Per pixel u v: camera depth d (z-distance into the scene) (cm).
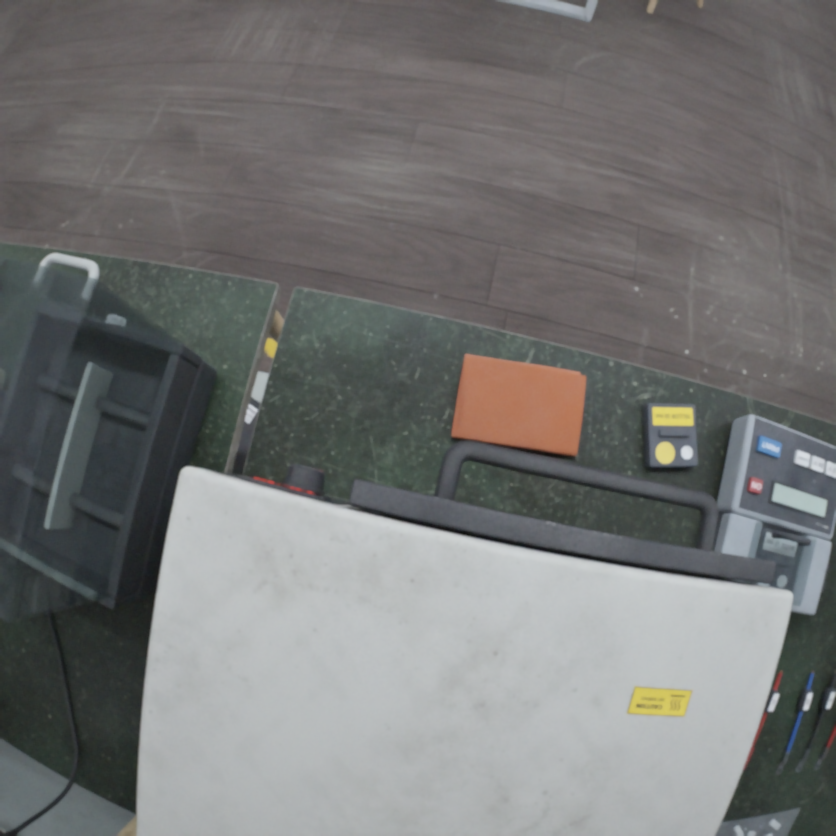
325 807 29.3
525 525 35.6
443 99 156.5
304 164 151.1
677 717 30.9
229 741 29.9
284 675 30.8
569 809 29.7
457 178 151.5
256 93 155.7
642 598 32.3
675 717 30.9
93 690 54.0
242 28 161.4
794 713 55.9
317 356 61.8
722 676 31.4
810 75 169.7
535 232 149.3
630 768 30.3
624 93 160.0
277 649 31.1
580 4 167.8
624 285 147.7
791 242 153.3
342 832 29.0
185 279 62.9
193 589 31.5
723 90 163.4
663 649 31.7
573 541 35.5
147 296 62.4
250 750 29.8
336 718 30.5
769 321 148.0
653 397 62.2
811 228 154.8
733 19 172.5
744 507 55.4
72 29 163.4
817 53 173.4
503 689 31.1
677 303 147.5
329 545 32.3
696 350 145.4
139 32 161.7
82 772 51.6
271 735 30.1
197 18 162.7
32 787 48.7
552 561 32.6
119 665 54.9
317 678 30.9
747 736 30.6
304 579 31.9
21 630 54.6
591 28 165.4
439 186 150.8
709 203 153.8
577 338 144.6
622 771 30.2
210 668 30.7
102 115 154.2
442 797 29.7
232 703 30.3
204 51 159.2
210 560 31.9
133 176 149.7
